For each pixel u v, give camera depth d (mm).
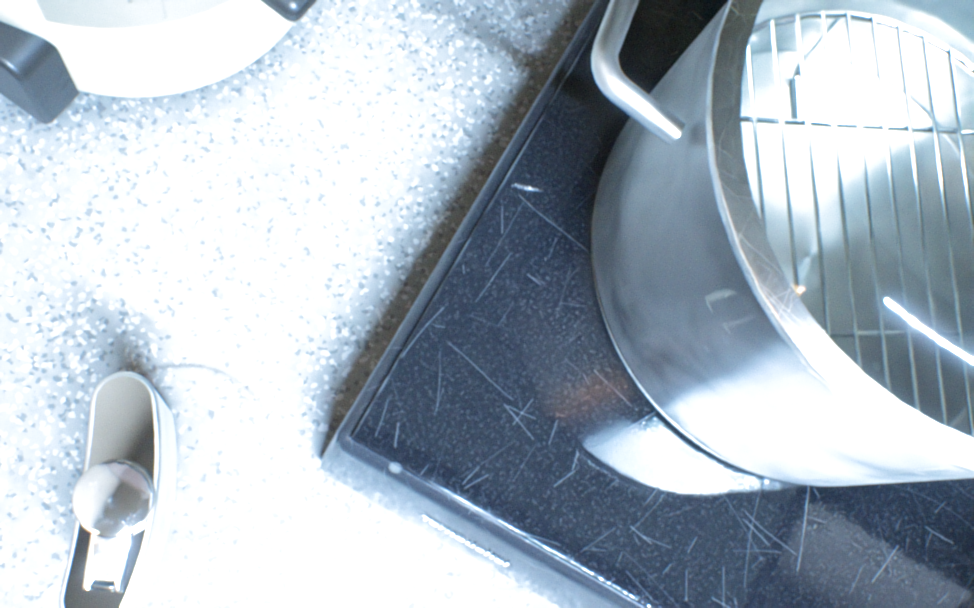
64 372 442
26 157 456
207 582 438
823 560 433
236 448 451
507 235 430
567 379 423
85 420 440
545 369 422
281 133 484
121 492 354
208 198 470
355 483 435
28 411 436
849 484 411
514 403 416
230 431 452
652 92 412
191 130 475
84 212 457
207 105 479
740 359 336
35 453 433
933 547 446
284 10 370
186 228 465
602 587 415
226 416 453
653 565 416
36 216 452
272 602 442
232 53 445
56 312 446
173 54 421
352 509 457
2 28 395
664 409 420
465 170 501
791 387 322
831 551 435
